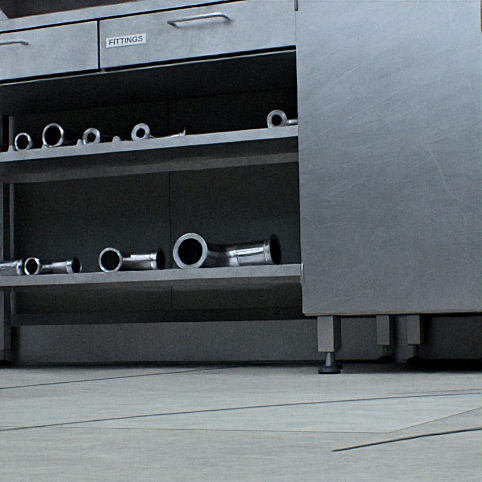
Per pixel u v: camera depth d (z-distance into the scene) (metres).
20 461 0.985
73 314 3.645
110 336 3.546
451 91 2.441
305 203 2.555
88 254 3.648
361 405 1.561
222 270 2.939
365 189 2.504
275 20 2.904
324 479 0.832
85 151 3.110
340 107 2.535
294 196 3.390
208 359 3.416
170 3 3.016
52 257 3.698
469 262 2.409
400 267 2.466
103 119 3.650
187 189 3.525
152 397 1.832
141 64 3.060
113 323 3.545
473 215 2.411
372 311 2.486
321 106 2.552
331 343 2.561
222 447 1.064
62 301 3.676
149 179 3.577
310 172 2.554
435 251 2.438
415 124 2.468
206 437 1.163
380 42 2.506
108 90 3.333
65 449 1.075
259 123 3.444
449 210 2.431
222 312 3.441
